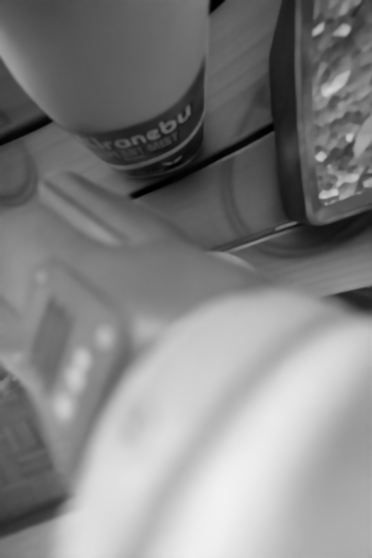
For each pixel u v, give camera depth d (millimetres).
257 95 149
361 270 167
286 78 119
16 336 56
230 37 145
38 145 175
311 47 113
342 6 110
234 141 156
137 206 58
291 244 168
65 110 88
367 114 116
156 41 72
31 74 79
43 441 1081
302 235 165
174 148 126
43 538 1066
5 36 72
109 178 174
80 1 62
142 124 96
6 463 1133
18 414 1058
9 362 62
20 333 55
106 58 72
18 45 72
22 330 55
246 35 144
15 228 63
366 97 115
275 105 139
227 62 147
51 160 177
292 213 144
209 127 156
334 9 110
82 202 60
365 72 113
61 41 69
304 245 167
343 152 120
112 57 72
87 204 59
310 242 166
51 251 55
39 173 181
